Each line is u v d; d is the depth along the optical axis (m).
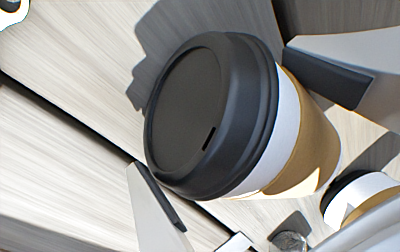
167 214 0.076
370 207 0.164
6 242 0.150
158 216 0.075
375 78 0.055
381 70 0.053
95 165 0.128
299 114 0.070
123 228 0.168
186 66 0.079
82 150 0.120
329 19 0.098
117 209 0.154
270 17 0.092
